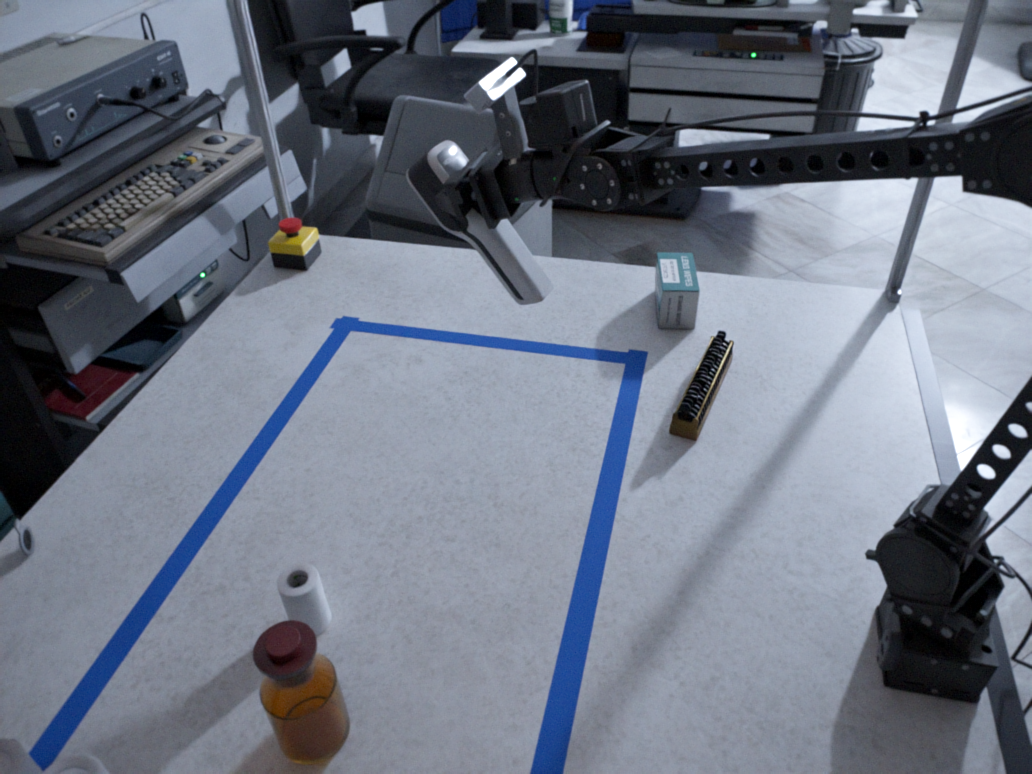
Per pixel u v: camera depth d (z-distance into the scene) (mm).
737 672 844
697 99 2926
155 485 1078
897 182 3449
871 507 1016
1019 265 2907
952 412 2302
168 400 1216
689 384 1153
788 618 894
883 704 813
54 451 1659
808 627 884
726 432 1130
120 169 1487
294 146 3018
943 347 2540
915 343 1284
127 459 1118
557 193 865
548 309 1380
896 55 4746
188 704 832
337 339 1327
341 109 2632
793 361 1251
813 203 3317
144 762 785
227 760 785
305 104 3055
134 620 913
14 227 1301
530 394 1205
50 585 953
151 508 1045
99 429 1601
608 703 821
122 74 1532
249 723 814
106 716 823
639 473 1073
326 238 1593
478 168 897
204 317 1880
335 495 1055
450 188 894
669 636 880
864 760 769
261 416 1182
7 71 1528
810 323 1329
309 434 1149
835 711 808
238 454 1120
